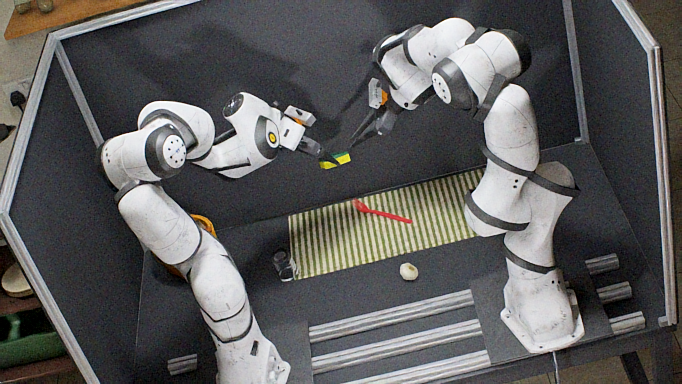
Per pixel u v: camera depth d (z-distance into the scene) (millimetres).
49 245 2366
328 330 2658
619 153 2644
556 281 2435
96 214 2774
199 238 2298
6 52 3482
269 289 2884
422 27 2377
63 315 2344
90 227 2696
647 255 2594
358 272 2851
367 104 2938
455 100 2149
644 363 3267
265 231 3092
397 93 2654
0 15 3400
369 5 2760
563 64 2911
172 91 2863
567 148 3054
